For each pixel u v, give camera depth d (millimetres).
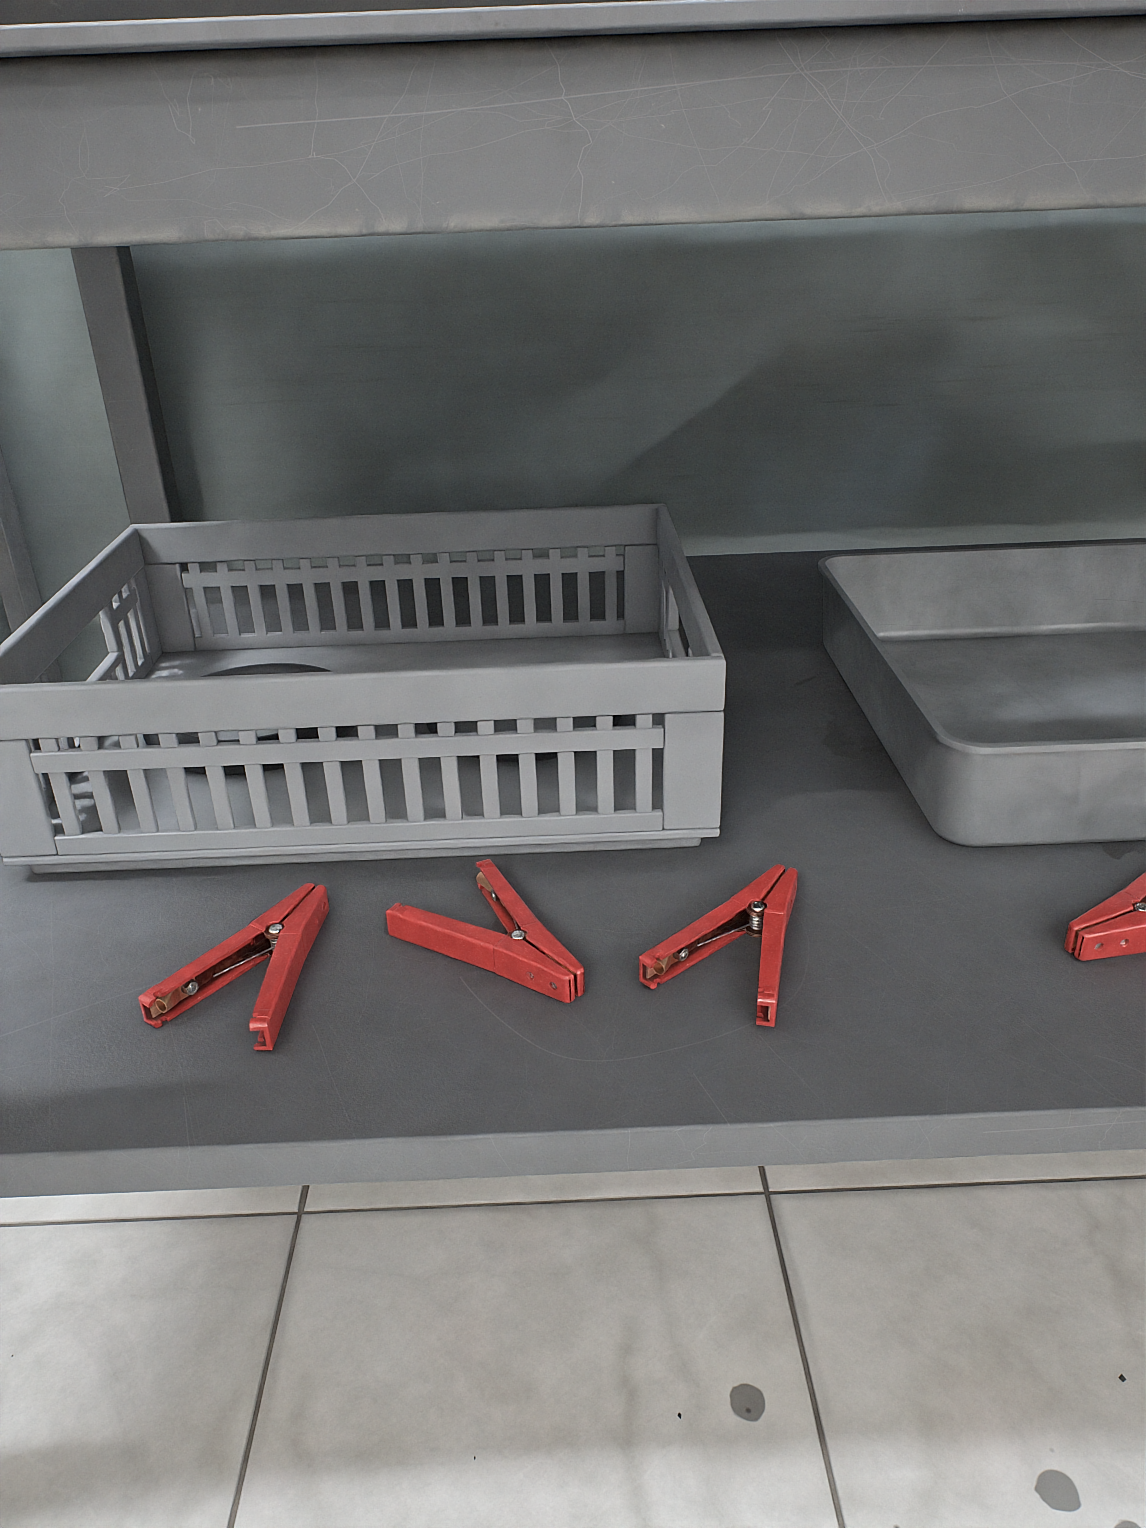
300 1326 654
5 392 1100
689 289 1071
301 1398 616
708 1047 503
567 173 270
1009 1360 622
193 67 258
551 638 886
